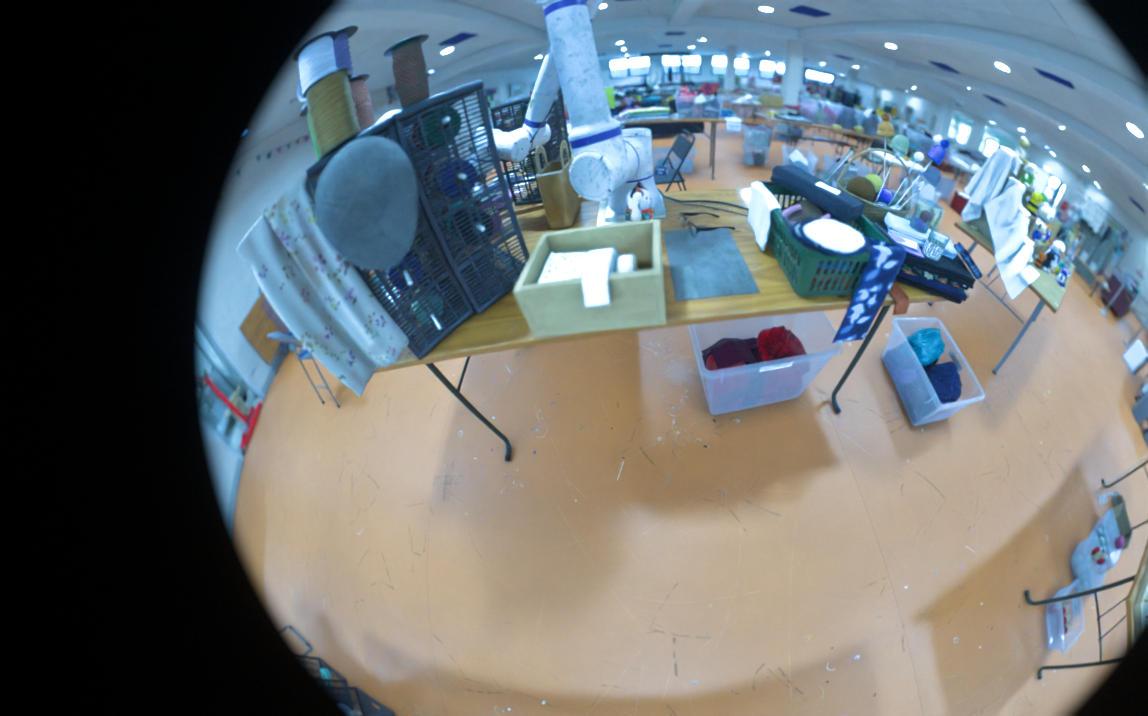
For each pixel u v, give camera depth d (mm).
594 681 609
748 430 1331
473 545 876
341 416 1090
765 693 612
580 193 781
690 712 557
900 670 596
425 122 314
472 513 966
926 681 524
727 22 4136
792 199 1176
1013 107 3383
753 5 3027
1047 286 1040
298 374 1194
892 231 810
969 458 1200
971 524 973
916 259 745
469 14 1242
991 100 3969
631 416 1352
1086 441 1138
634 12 3404
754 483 1175
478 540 896
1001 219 1089
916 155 777
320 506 656
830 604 840
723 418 1366
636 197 766
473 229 561
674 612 832
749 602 864
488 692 450
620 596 855
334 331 327
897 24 2156
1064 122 1690
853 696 557
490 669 532
